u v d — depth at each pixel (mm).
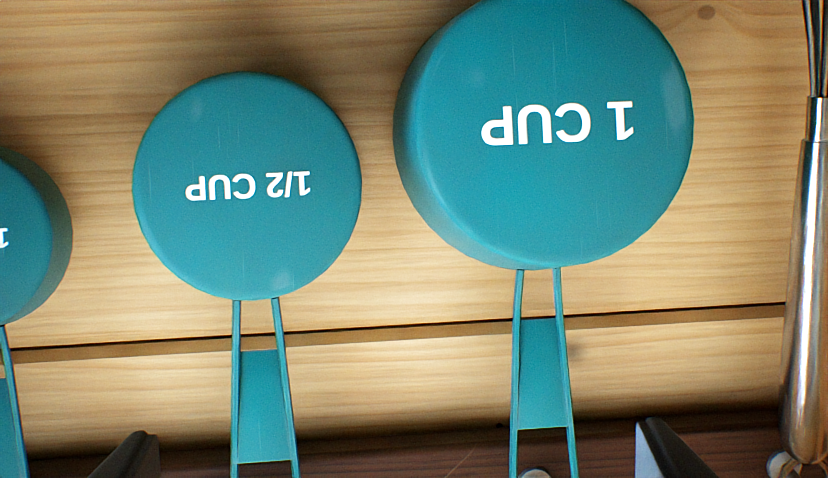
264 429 411
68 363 430
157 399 436
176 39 410
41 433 434
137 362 433
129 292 427
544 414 421
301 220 377
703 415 455
